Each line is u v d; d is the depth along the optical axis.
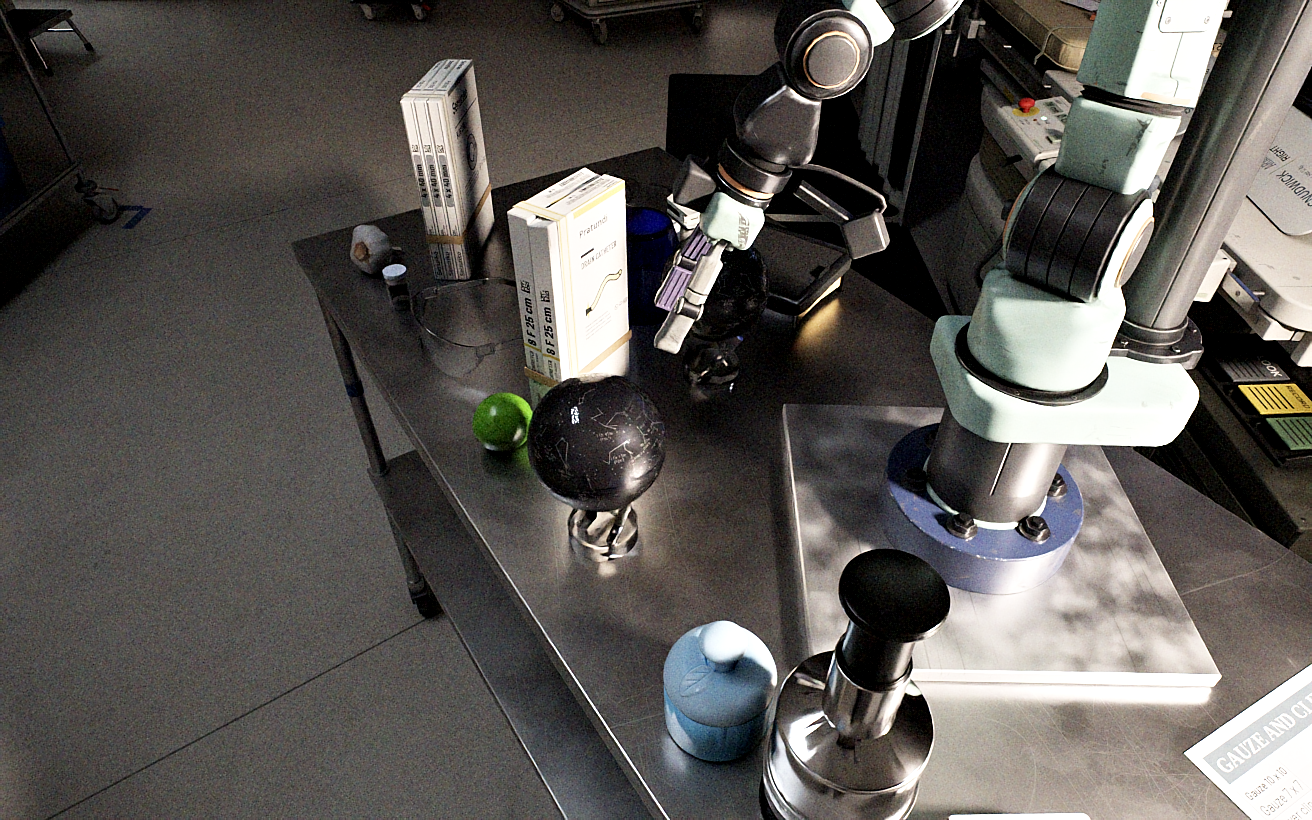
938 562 0.680
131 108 3.760
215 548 1.824
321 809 1.399
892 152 2.948
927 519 0.684
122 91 3.920
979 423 0.604
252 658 1.617
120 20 4.779
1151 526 0.764
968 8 2.385
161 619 1.681
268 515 1.901
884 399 0.898
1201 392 1.599
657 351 0.957
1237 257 1.325
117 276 2.669
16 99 3.820
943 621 0.386
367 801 1.411
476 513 0.763
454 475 0.800
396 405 0.877
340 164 3.333
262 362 2.336
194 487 1.963
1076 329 0.557
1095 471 0.796
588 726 1.074
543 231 0.698
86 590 1.731
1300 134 1.473
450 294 1.041
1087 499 0.767
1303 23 0.478
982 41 2.367
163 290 2.611
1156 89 0.478
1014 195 2.193
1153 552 0.720
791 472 0.790
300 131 3.583
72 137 3.503
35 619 1.674
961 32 2.395
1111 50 0.485
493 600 1.222
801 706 0.475
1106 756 0.594
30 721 1.508
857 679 0.425
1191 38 0.472
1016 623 0.662
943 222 3.040
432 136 0.941
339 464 2.032
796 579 0.712
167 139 3.502
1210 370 1.635
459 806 1.408
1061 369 0.570
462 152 1.007
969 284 2.418
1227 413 1.552
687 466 0.815
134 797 1.407
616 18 4.936
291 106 3.802
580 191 0.742
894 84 3.032
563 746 1.052
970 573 0.671
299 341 2.415
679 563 0.723
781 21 0.451
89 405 2.183
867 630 0.385
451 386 0.903
